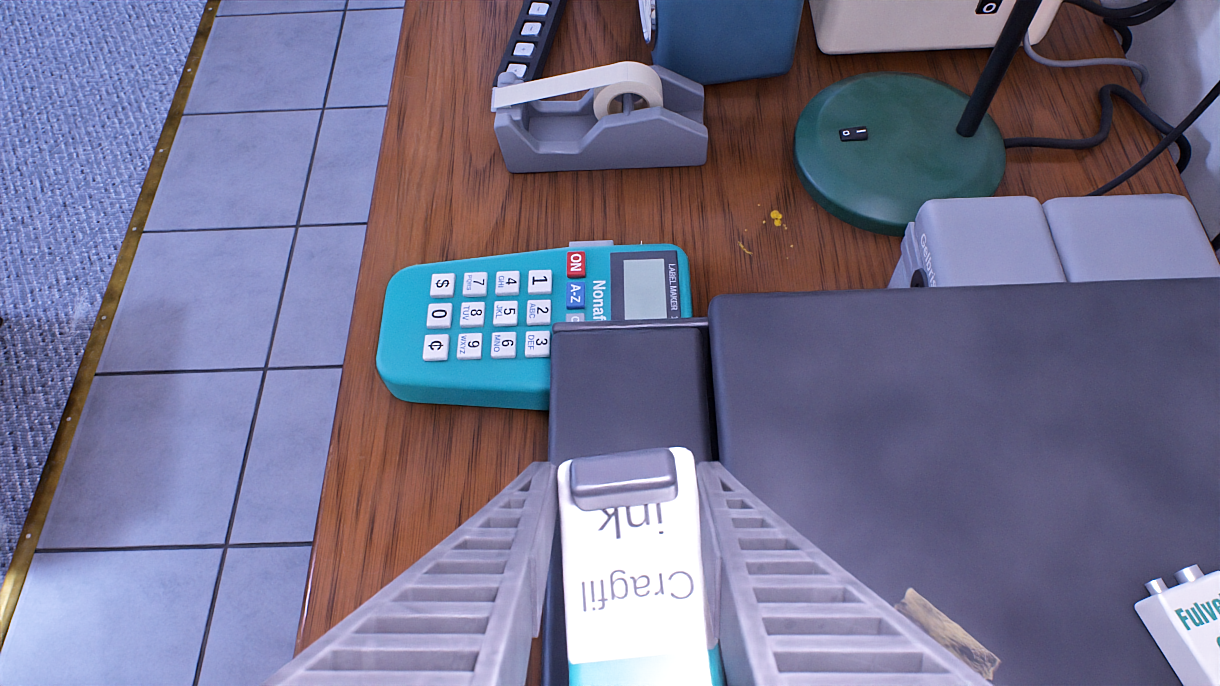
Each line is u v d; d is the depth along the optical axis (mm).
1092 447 320
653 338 373
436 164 631
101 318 1472
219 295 1489
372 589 473
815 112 612
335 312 1460
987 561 300
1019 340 344
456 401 519
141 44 1835
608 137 591
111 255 1545
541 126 624
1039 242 440
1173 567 296
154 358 1429
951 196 566
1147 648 283
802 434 328
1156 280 356
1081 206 450
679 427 351
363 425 525
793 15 603
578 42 692
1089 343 342
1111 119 612
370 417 528
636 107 607
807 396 336
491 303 526
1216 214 612
